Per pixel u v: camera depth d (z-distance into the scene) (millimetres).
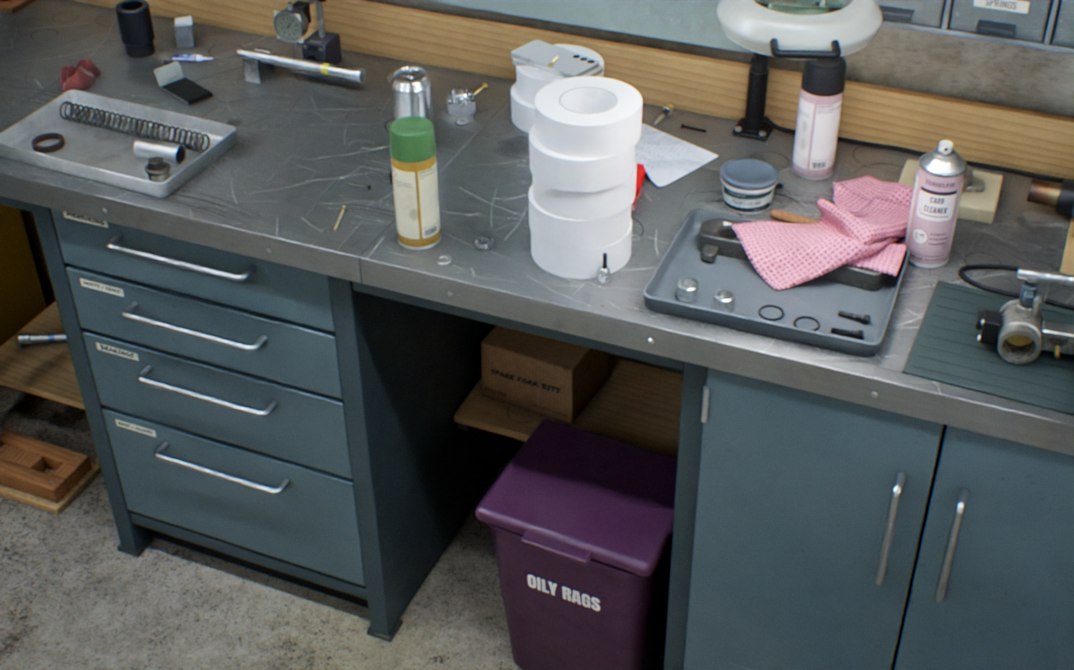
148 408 2541
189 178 2252
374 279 2080
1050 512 1830
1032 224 2105
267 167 2289
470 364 2708
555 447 2444
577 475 2385
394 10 2550
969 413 1782
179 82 2530
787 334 1870
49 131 2396
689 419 2021
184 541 2815
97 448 2676
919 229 1985
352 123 2408
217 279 2269
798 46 1607
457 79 2538
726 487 2039
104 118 2410
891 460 1888
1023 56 2161
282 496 2525
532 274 2022
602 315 1939
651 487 2357
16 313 3349
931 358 1836
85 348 2517
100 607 2716
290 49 2654
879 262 1964
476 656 2600
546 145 1912
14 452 3007
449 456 2716
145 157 2304
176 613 2700
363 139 2361
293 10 2444
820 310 1929
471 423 2667
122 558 2822
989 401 1770
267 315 2286
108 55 2648
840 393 1848
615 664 2423
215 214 2173
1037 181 2096
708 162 2275
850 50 1625
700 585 2178
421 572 2718
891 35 2229
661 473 2385
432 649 2615
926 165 1937
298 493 2501
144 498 2710
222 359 2378
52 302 3493
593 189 1914
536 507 2323
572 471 2393
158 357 2446
